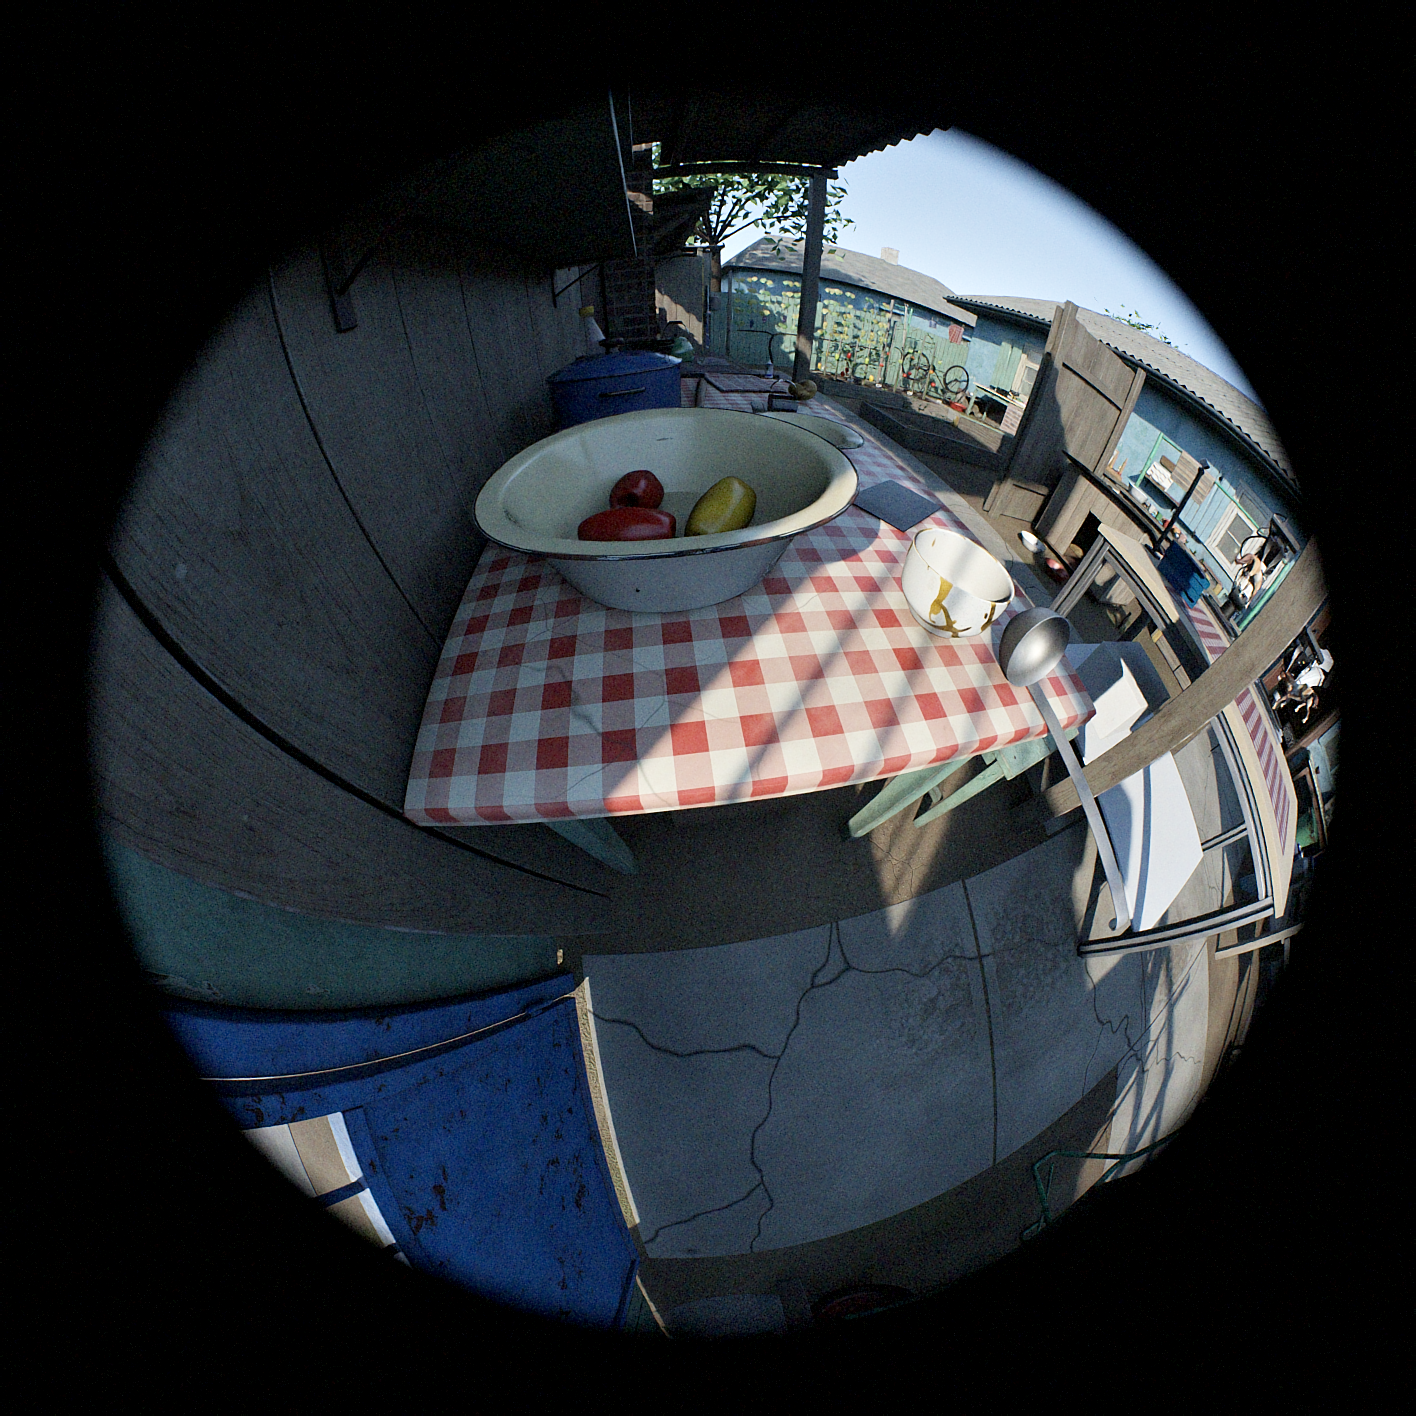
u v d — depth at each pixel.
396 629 0.247
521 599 0.342
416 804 0.230
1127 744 0.518
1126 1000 0.499
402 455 0.218
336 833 0.154
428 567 0.292
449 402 0.271
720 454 0.405
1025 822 0.883
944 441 2.552
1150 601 0.482
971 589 0.322
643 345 0.820
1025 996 0.639
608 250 0.393
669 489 0.443
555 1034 0.544
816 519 0.230
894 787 0.652
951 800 0.786
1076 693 0.293
